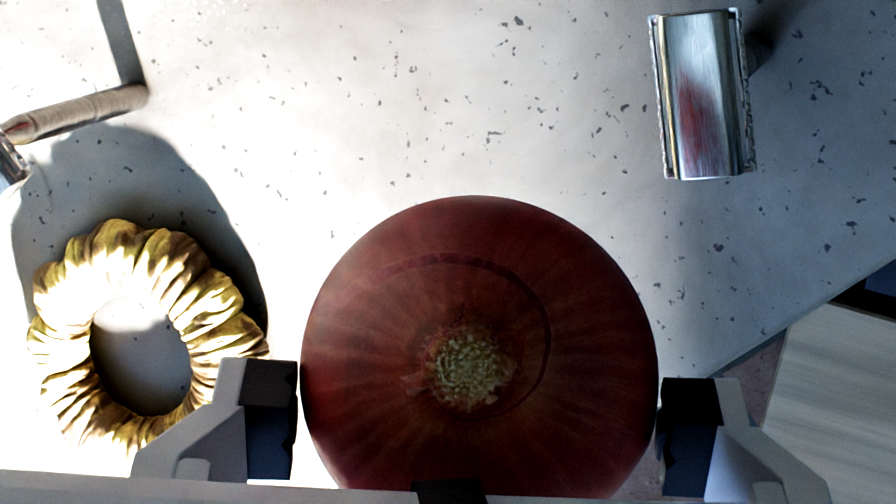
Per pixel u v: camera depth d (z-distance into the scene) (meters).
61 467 0.617
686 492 0.282
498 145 0.521
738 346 0.510
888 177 0.480
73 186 0.582
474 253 0.266
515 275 0.264
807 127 0.485
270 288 0.563
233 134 0.553
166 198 0.569
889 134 0.477
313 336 0.278
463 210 0.279
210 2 0.544
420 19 0.519
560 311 0.263
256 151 0.552
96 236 0.562
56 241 0.591
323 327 0.275
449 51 0.519
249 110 0.549
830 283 0.494
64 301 0.570
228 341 0.551
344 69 0.533
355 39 0.529
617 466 0.275
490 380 0.250
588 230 0.518
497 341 0.252
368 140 0.536
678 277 0.511
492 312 0.256
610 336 0.269
